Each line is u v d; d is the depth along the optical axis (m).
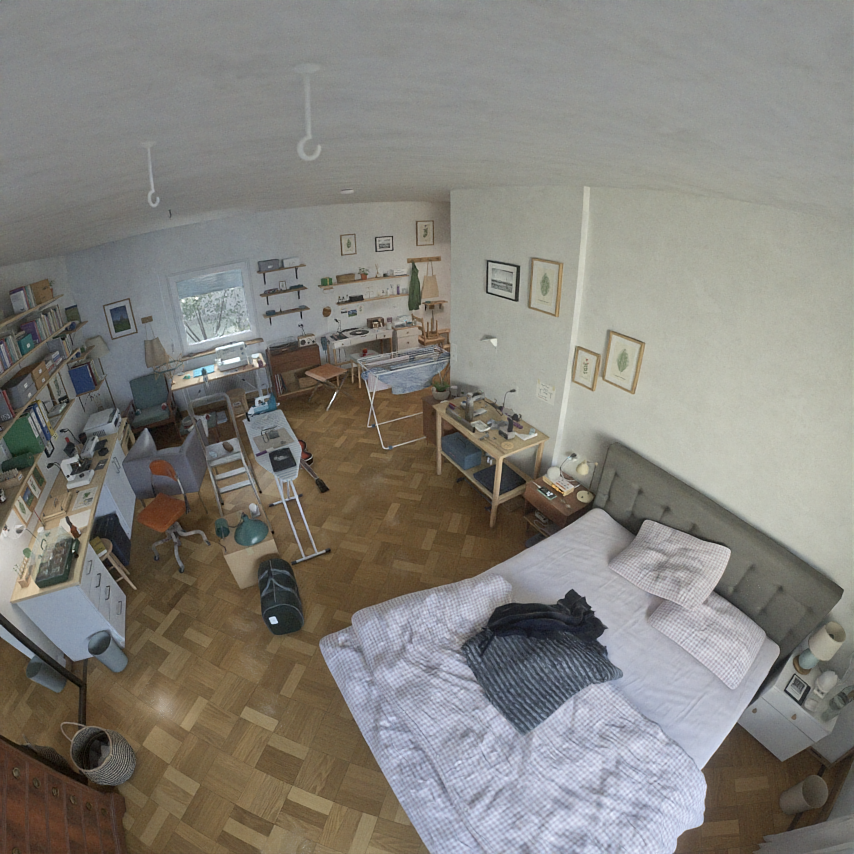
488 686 1.495
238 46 0.320
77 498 2.467
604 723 1.317
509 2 0.267
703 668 1.531
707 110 0.470
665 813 0.923
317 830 1.354
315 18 0.290
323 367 5.526
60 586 1.728
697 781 1.001
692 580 1.799
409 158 1.423
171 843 1.126
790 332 1.425
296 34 0.321
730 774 1.368
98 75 0.270
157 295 4.401
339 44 0.366
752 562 1.699
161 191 1.300
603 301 2.437
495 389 3.710
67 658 1.901
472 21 0.316
